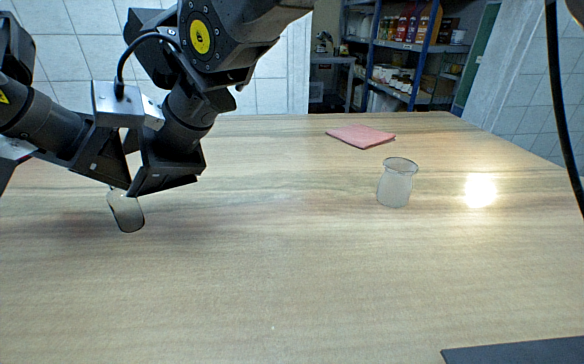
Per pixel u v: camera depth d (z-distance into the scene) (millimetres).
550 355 251
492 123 1298
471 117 1341
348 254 393
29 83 301
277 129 857
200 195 524
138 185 354
